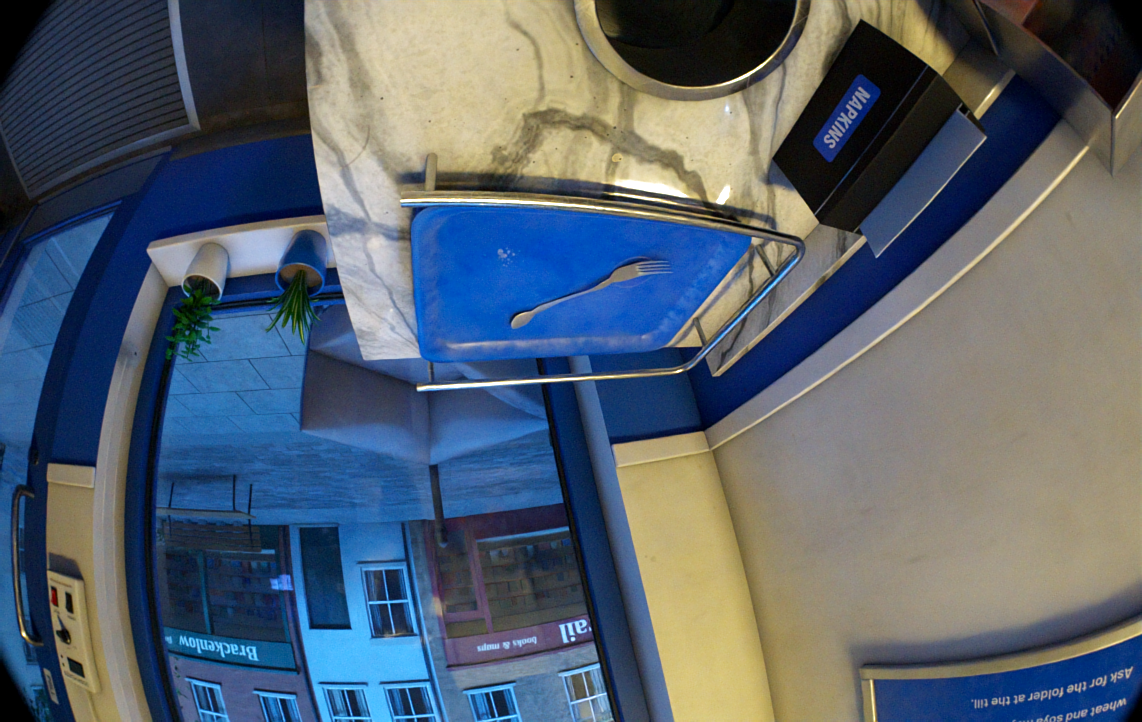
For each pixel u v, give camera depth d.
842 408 0.457
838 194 0.277
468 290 0.423
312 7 0.138
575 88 0.254
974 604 0.239
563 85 0.250
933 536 0.313
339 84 0.197
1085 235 0.132
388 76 0.207
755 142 0.323
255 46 0.575
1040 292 0.195
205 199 0.638
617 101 0.271
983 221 0.240
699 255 0.452
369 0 0.151
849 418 0.446
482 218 0.338
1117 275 0.103
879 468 0.398
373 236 0.337
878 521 0.392
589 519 0.707
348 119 0.225
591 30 0.209
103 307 0.432
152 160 0.629
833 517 0.463
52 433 0.279
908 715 0.262
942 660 0.253
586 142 0.303
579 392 0.801
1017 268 0.217
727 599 0.599
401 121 0.243
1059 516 0.164
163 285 0.585
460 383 0.524
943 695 0.228
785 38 0.217
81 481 0.288
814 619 0.468
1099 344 0.133
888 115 0.206
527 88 0.247
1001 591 0.210
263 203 0.686
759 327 0.575
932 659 0.267
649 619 0.558
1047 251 0.179
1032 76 0.110
